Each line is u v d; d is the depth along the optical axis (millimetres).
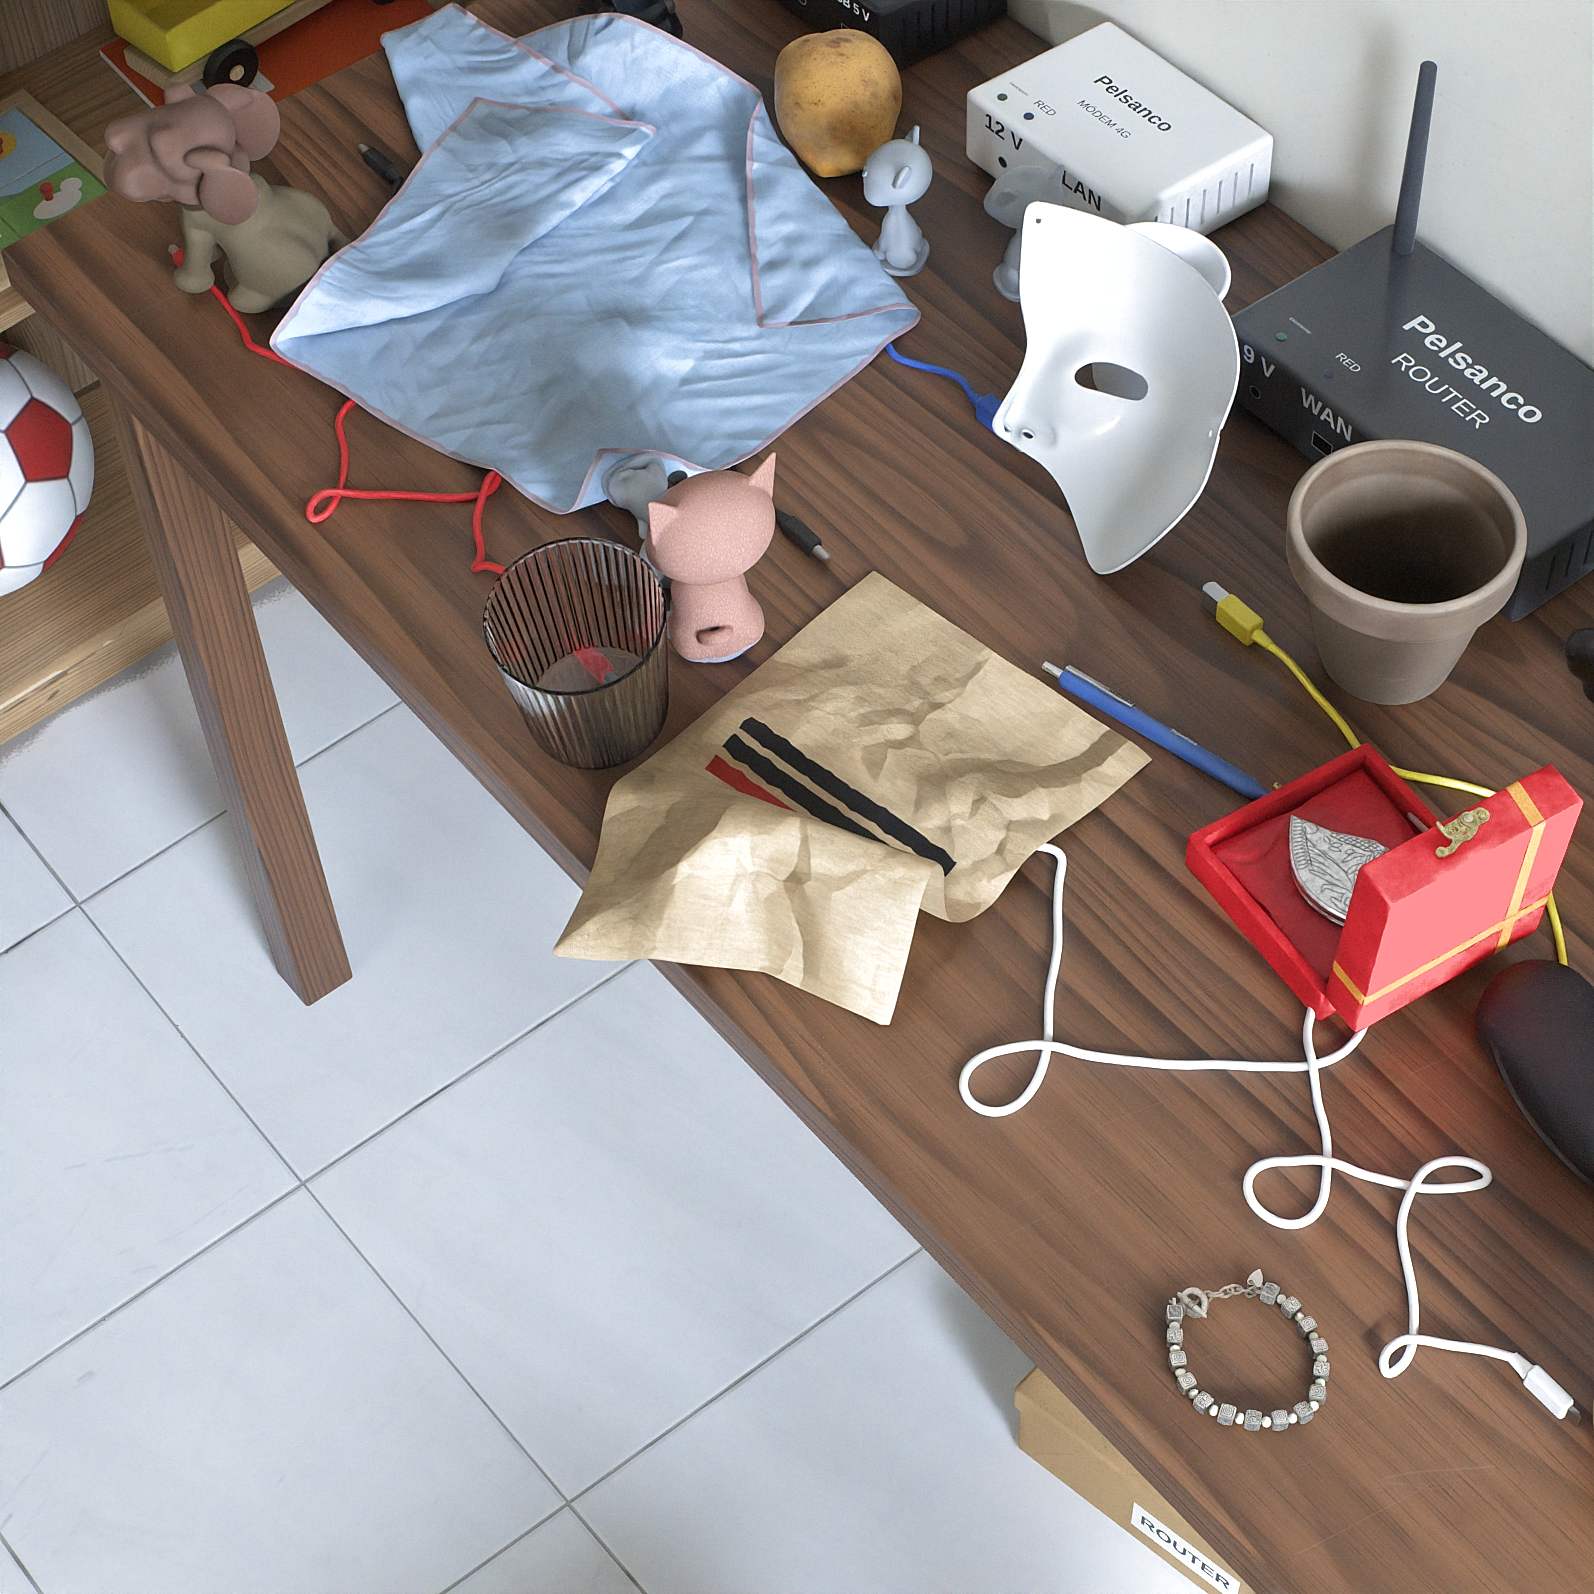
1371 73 1538
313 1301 2139
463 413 1576
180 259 1637
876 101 1639
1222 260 1531
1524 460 1486
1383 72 1529
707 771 1443
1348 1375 1273
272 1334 2124
